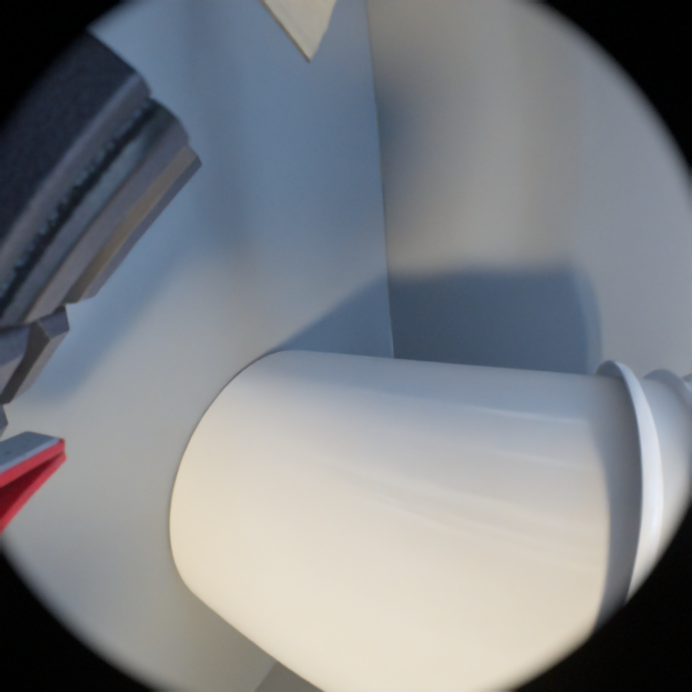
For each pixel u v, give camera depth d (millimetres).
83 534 189
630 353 413
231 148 264
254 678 343
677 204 329
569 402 177
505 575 130
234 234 277
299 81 324
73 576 182
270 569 185
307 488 191
